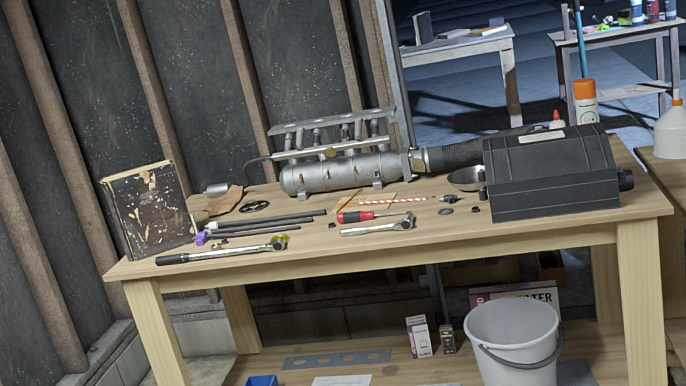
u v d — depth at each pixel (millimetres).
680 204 1646
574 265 3097
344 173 2059
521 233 1661
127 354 2848
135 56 2558
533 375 1888
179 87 2670
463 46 5163
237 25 2461
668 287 2183
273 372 2410
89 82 2730
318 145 2038
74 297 2697
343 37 2394
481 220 1661
